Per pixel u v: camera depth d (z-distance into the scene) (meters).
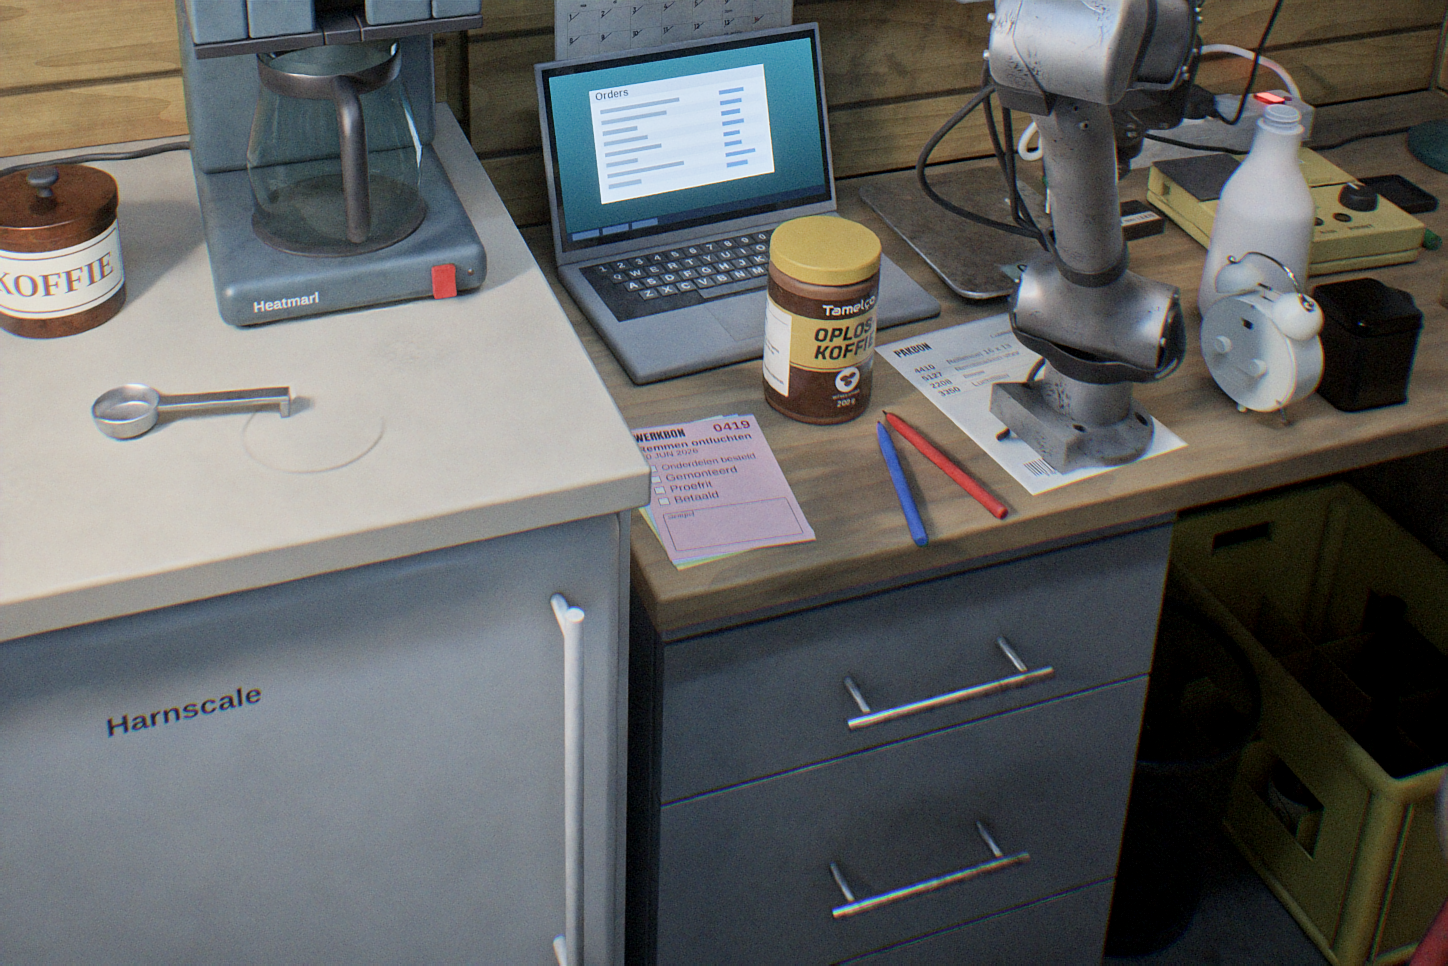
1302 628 2.002
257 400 0.982
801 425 1.218
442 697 0.987
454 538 0.918
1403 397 1.249
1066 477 1.160
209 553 0.873
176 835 0.958
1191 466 1.174
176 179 1.295
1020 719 1.221
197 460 0.949
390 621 0.953
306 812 0.984
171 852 0.962
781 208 1.491
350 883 1.017
